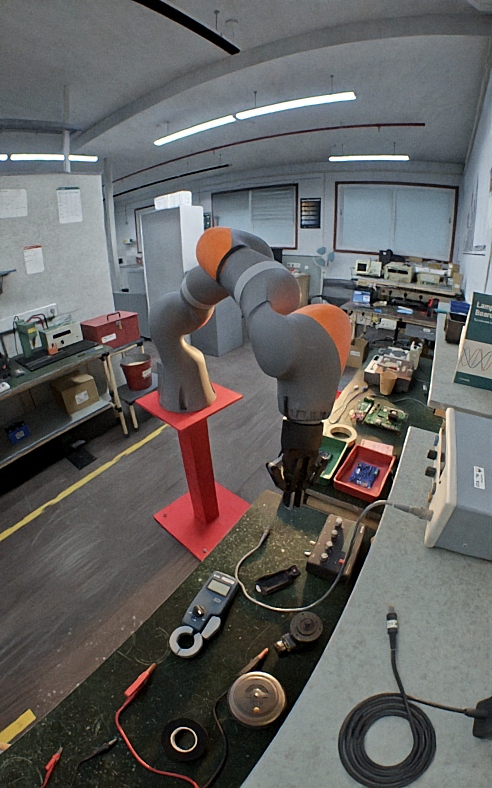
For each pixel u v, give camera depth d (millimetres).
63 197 1872
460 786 81
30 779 157
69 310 2227
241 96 2206
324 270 5173
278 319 467
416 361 1538
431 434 507
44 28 807
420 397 1284
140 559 1326
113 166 4142
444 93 1695
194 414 1146
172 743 267
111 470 1913
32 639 849
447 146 2939
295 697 356
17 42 826
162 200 3408
